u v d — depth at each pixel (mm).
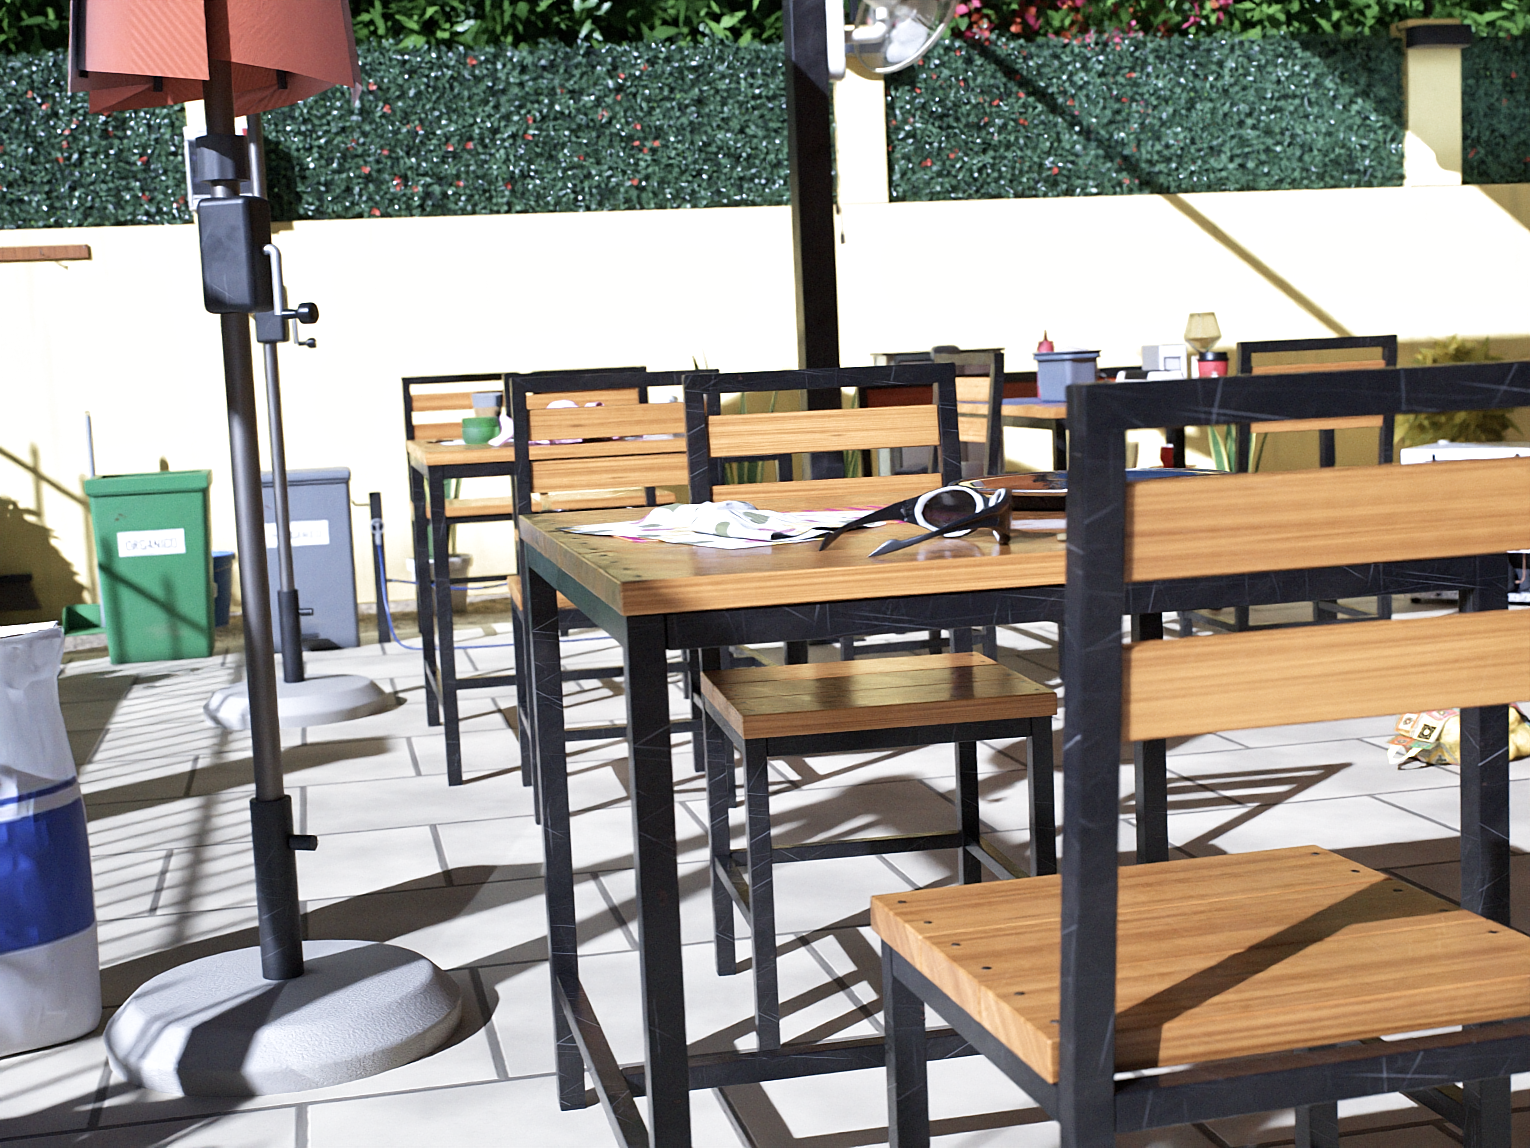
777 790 4201
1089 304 8436
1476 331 8832
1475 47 8731
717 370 3913
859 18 6405
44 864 2738
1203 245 8519
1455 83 8693
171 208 7643
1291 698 1275
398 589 7936
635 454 4407
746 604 1658
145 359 7647
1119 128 8931
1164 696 1252
